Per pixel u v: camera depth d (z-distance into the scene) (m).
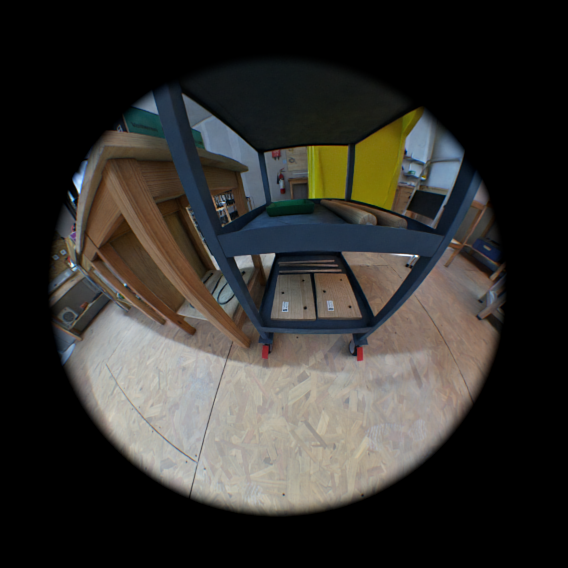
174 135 0.057
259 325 0.348
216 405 0.328
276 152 1.543
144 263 0.359
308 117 0.147
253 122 0.154
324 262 0.616
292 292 0.465
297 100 0.096
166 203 0.394
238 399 0.350
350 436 0.204
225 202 1.424
